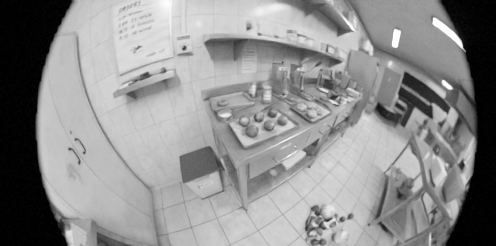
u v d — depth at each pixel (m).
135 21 0.295
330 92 1.098
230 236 0.791
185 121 0.923
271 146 0.537
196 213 0.925
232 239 0.769
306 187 1.242
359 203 0.943
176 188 1.105
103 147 0.395
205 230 0.800
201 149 1.078
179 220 0.815
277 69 0.917
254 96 0.973
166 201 0.941
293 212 1.005
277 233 0.832
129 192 0.558
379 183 1.088
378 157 1.519
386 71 2.826
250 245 0.734
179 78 0.723
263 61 1.034
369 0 0.644
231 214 0.978
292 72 1.058
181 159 0.950
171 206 0.913
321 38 1.236
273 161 0.668
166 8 0.378
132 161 0.723
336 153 1.679
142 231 0.450
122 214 0.346
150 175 0.914
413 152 1.369
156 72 0.590
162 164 0.960
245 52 0.896
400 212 0.461
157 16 0.377
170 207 0.900
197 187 0.905
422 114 1.606
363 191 1.062
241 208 1.041
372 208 0.827
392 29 0.918
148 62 0.512
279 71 0.923
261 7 0.706
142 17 0.313
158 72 0.600
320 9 0.883
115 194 0.374
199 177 0.838
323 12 0.940
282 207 1.058
